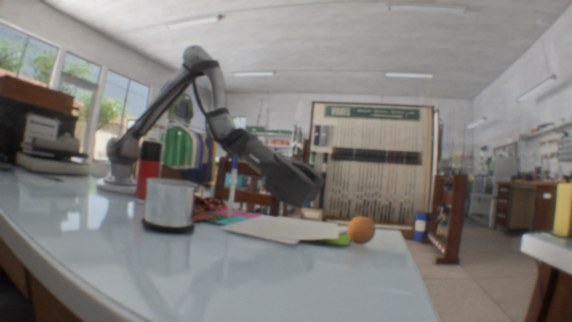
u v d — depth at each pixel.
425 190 3.684
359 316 0.210
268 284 0.277
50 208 0.374
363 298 0.250
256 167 0.669
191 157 4.416
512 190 3.592
